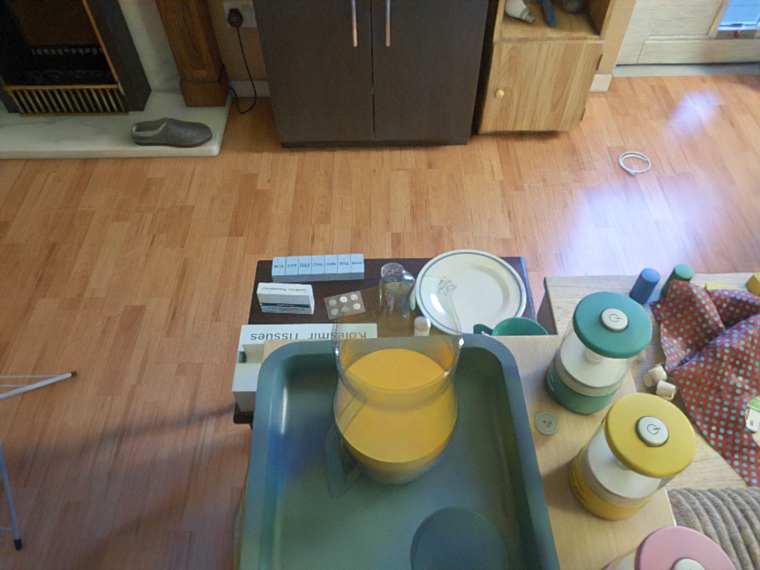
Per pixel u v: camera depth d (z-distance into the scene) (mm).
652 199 1905
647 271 1008
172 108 2166
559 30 1797
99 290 1707
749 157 2022
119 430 1443
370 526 550
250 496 538
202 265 1760
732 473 861
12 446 1422
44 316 1654
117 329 1624
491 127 2019
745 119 2148
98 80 2117
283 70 1792
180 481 1365
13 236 1841
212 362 1557
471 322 1015
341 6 1635
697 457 876
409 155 2051
